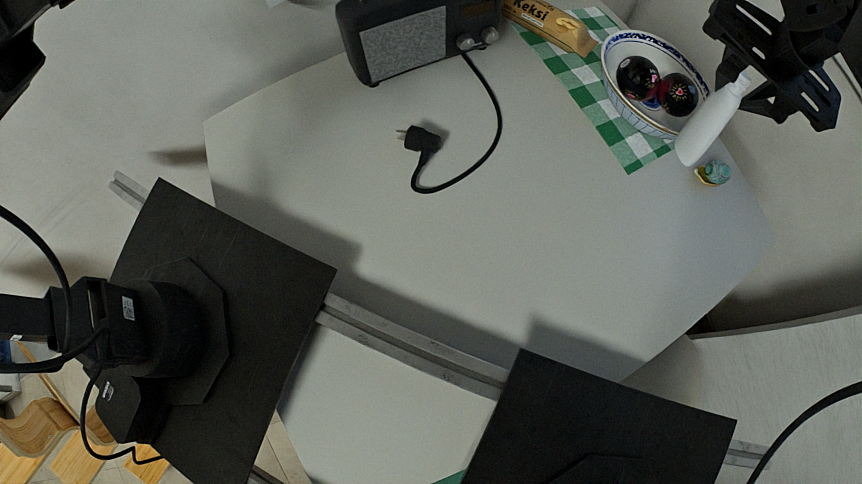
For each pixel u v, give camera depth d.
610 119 0.529
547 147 0.519
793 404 0.533
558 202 0.492
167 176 0.661
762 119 0.603
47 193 0.442
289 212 0.494
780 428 0.578
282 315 0.404
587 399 0.368
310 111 0.547
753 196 0.493
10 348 1.076
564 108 0.541
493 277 0.462
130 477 0.946
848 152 0.380
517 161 0.512
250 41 0.500
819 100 0.154
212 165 0.524
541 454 0.351
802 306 0.625
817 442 0.427
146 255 0.429
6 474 0.275
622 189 0.497
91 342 0.210
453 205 0.492
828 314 0.438
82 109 0.381
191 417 0.362
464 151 0.517
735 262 0.457
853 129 0.347
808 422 0.471
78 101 0.363
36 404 0.492
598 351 0.429
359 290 0.459
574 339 0.435
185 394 0.363
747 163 0.709
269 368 0.385
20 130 0.297
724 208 0.486
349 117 0.541
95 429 0.687
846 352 0.366
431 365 0.392
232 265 0.424
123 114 0.456
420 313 0.450
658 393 0.672
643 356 0.423
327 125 0.537
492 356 0.432
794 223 0.605
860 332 0.328
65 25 0.245
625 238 0.474
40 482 0.822
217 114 0.557
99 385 0.365
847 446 0.322
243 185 0.510
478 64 0.570
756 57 0.172
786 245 0.651
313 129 0.536
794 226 0.608
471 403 0.414
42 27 0.215
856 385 0.078
